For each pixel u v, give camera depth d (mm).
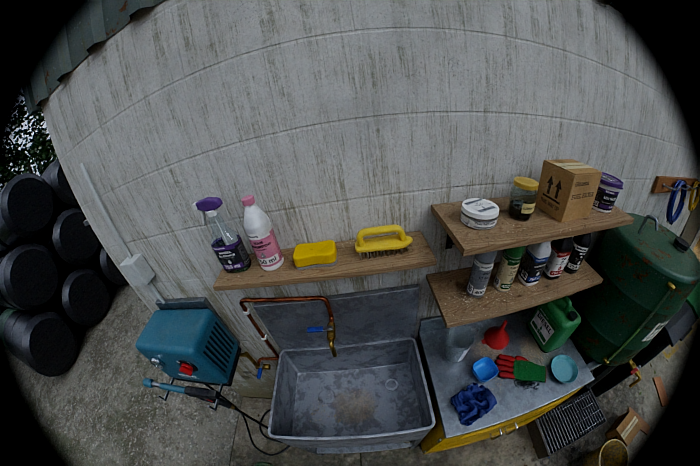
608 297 621
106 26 282
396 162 611
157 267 799
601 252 701
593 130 509
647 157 523
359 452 1092
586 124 501
